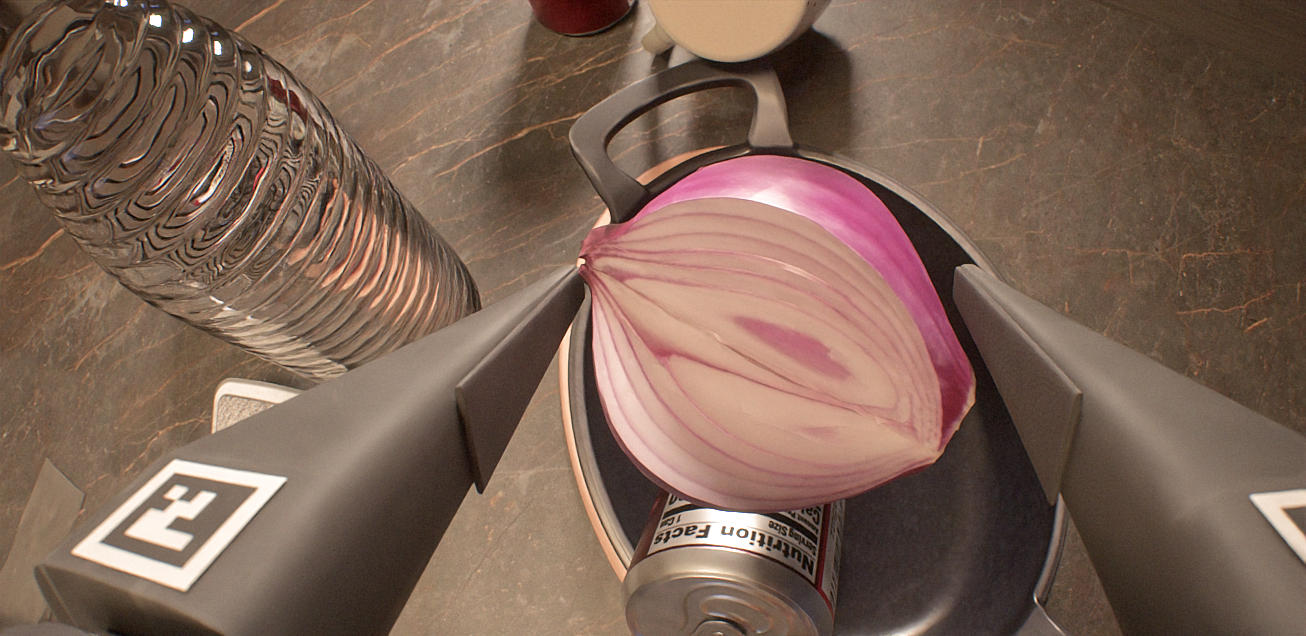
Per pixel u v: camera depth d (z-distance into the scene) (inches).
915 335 4.53
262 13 17.03
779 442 5.07
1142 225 12.70
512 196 14.19
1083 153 13.32
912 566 10.74
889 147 13.74
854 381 5.05
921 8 14.80
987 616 9.49
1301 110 13.16
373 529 2.70
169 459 2.71
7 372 14.42
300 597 2.19
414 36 15.91
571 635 11.46
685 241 5.00
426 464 3.21
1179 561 2.04
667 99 11.06
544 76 15.07
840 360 4.98
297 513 2.42
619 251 5.36
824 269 4.55
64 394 13.98
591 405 10.59
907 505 11.08
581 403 10.42
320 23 16.52
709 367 5.31
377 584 2.69
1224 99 13.44
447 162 14.62
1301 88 13.35
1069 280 12.52
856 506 11.17
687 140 14.20
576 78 14.96
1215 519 1.98
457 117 14.96
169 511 2.32
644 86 10.94
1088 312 12.28
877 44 14.56
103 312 14.56
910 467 5.08
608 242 5.40
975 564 10.41
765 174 4.69
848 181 4.92
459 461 3.58
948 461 11.19
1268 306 11.82
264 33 16.73
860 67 14.40
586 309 10.87
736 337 5.33
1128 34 14.20
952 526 10.84
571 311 5.59
